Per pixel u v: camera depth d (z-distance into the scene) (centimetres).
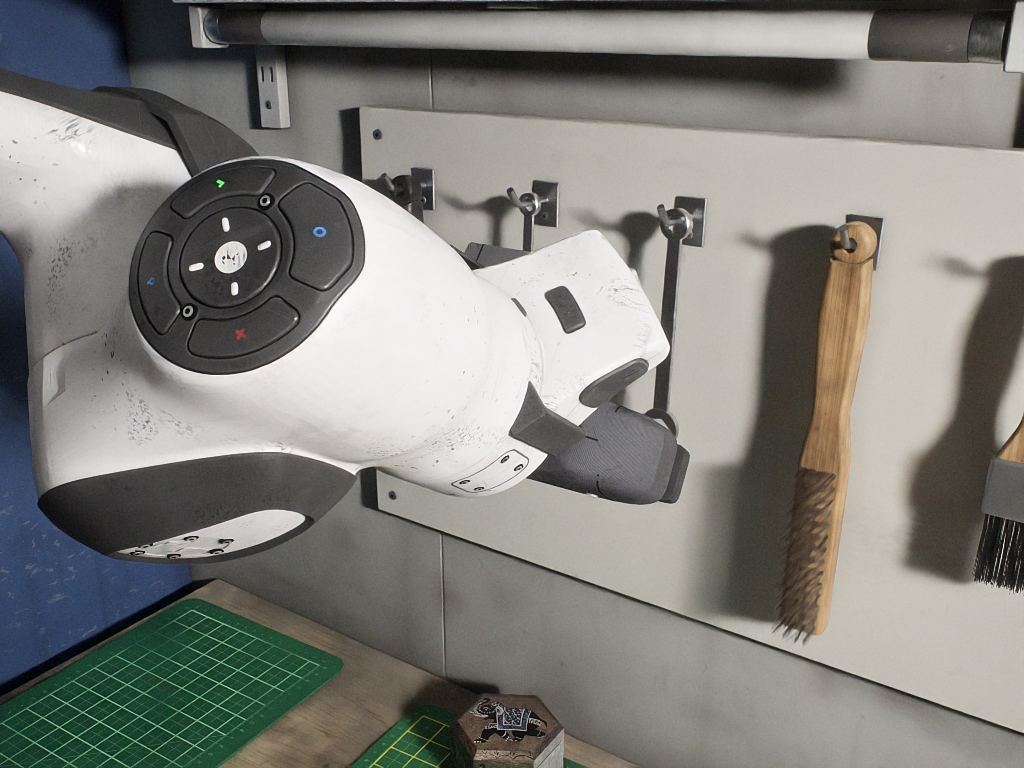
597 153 73.0
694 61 69.0
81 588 110.5
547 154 75.4
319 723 95.4
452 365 33.0
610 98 73.4
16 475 101.4
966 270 61.1
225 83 95.6
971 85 59.8
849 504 69.8
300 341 28.1
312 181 29.6
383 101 85.4
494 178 78.8
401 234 30.7
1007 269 59.8
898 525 68.2
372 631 106.7
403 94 84.0
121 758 90.4
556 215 76.3
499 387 37.2
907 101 62.1
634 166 71.6
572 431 40.8
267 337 28.0
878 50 52.9
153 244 29.6
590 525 83.3
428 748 91.8
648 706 88.0
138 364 30.3
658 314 74.0
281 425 31.0
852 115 64.1
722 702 83.3
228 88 95.6
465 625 98.2
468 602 97.1
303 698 98.5
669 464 48.6
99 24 99.1
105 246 35.6
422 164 82.4
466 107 80.8
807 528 68.3
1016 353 60.8
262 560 114.3
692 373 73.8
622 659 88.2
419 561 99.4
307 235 28.6
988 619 66.5
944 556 67.0
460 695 99.5
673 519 78.5
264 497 33.5
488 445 38.1
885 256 63.6
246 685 100.3
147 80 101.8
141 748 91.7
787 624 71.3
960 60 51.3
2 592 102.7
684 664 84.5
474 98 80.1
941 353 63.3
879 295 64.5
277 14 76.3
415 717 95.8
